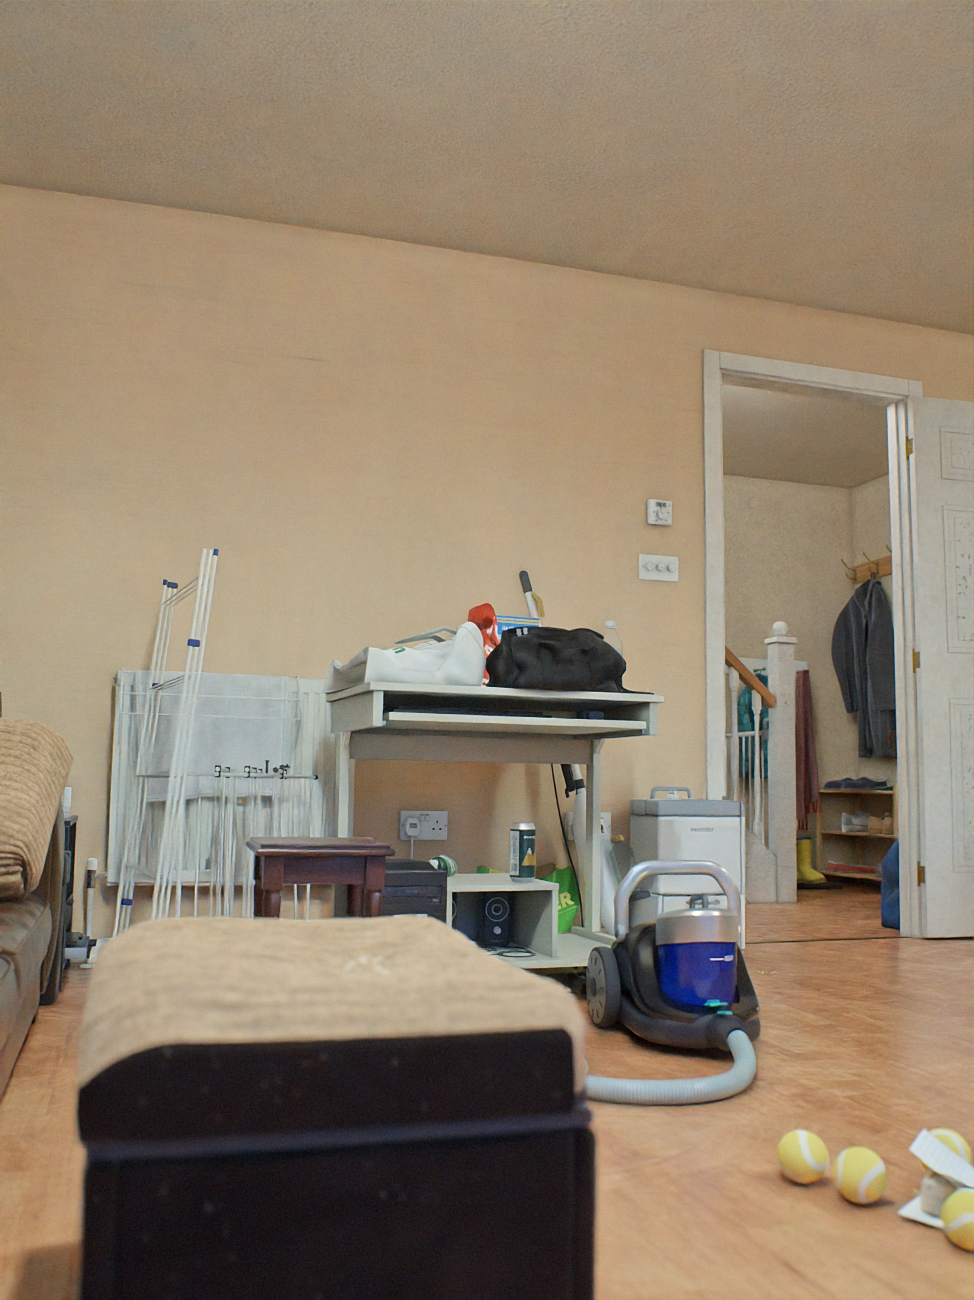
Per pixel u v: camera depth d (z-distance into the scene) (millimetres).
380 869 2100
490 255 3814
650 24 2616
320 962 1071
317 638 3505
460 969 1008
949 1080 2038
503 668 2843
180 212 3519
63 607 3296
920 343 4304
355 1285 799
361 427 3618
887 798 6238
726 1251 1272
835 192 3352
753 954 3608
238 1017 806
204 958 980
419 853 3527
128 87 2885
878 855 6286
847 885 6250
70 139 3127
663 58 2742
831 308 4178
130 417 3409
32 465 3311
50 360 3357
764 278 3944
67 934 3004
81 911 3222
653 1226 1346
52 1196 1399
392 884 2342
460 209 3507
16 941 1722
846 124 2999
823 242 3668
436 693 2776
